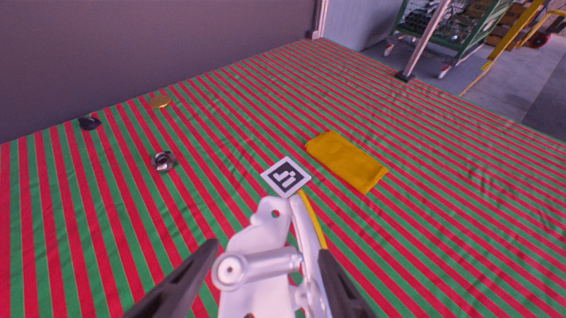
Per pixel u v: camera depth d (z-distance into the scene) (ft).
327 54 3.057
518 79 7.707
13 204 1.460
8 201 1.474
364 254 1.294
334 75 2.675
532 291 1.184
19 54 1.575
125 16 1.831
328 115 2.156
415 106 2.284
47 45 1.639
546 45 9.768
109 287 1.157
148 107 2.183
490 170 1.736
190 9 2.118
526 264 1.275
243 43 2.740
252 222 0.354
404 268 1.247
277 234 0.357
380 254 1.295
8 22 1.456
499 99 6.853
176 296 0.188
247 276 0.298
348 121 2.101
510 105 6.650
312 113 2.172
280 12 2.817
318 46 3.227
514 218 1.466
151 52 2.125
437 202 1.535
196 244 1.312
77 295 1.131
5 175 1.612
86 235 1.334
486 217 1.467
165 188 1.566
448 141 1.946
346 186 1.608
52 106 1.881
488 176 1.696
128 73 2.106
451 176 1.689
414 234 1.380
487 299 1.155
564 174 1.724
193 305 1.112
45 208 1.446
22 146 1.804
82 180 1.597
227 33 2.518
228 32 2.519
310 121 2.090
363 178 1.614
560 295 1.174
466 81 7.079
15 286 1.151
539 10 8.333
